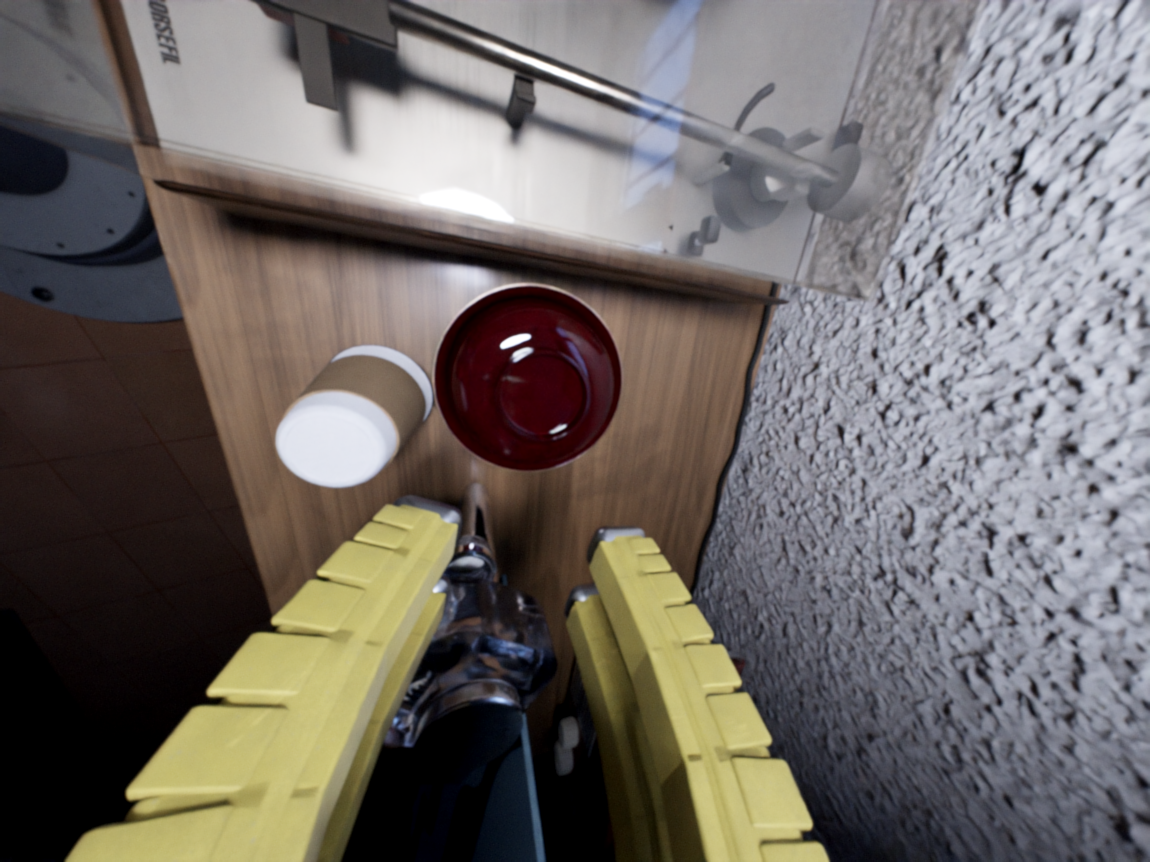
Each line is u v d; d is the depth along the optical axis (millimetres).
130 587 910
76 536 832
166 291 697
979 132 217
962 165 224
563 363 205
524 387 203
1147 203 164
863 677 286
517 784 211
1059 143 188
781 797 64
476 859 229
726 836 58
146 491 845
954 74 227
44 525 804
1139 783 168
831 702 312
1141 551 166
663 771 71
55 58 505
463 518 260
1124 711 171
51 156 521
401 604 74
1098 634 178
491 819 227
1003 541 210
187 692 1068
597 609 124
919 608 249
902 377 257
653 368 323
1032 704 200
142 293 686
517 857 189
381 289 231
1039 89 194
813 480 325
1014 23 202
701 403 358
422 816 356
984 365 216
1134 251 167
